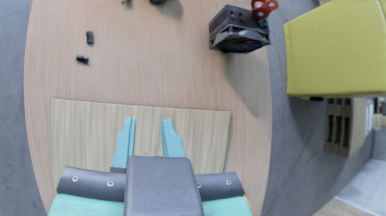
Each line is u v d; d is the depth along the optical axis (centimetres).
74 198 7.3
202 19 46.6
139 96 44.6
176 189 6.5
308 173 144.3
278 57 141.4
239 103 46.9
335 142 131.7
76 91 43.3
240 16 32.1
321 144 146.9
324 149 146.3
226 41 37.4
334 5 71.4
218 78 46.5
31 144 41.7
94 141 42.2
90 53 43.8
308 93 111.0
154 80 45.0
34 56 42.4
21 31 121.9
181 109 44.2
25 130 120.9
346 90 69.9
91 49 43.9
